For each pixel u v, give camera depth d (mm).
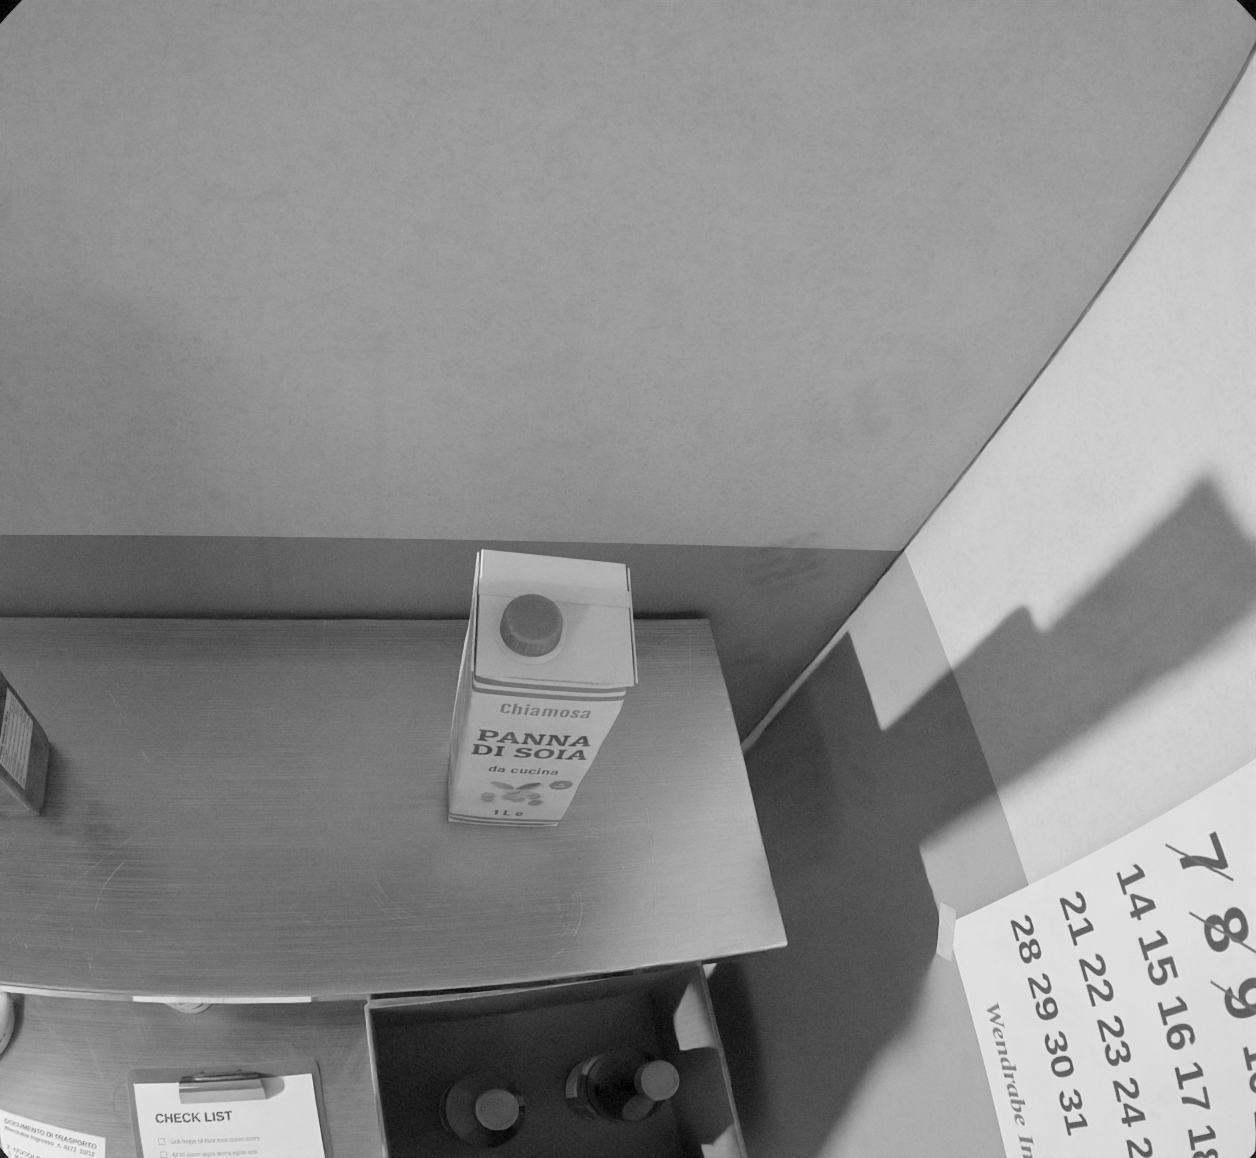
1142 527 406
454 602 579
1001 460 517
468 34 270
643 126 315
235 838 453
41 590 484
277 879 447
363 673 538
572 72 291
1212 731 358
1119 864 404
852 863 680
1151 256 387
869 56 298
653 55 289
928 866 580
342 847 469
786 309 410
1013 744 502
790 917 781
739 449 495
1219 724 354
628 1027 930
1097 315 430
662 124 316
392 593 558
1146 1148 344
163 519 455
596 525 534
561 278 373
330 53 265
